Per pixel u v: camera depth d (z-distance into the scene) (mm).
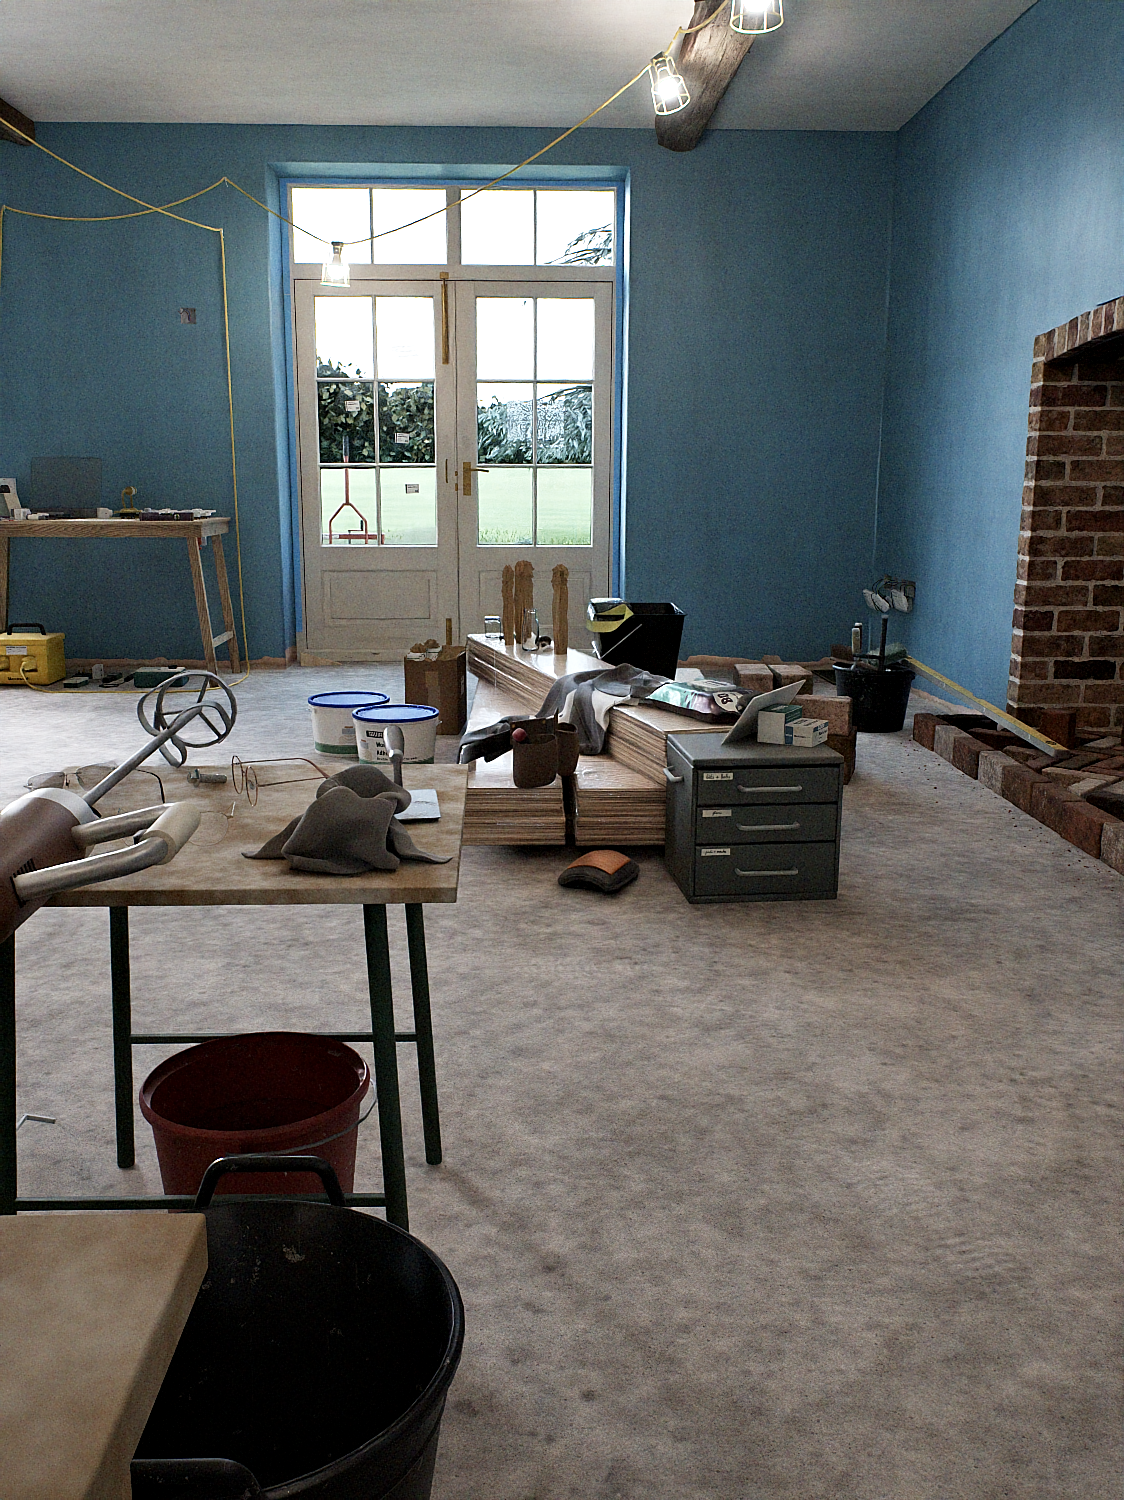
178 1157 1566
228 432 6630
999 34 5014
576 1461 1351
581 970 2697
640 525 6782
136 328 6515
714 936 2900
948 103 5658
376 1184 1878
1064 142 4454
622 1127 2046
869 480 6767
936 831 3772
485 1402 1436
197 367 6561
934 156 5850
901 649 5209
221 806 1637
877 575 6795
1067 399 4601
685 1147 1985
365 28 4975
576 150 6401
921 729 4972
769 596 6877
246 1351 1318
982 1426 1403
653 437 6693
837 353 6632
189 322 6535
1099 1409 1429
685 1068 2251
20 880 1133
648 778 3531
